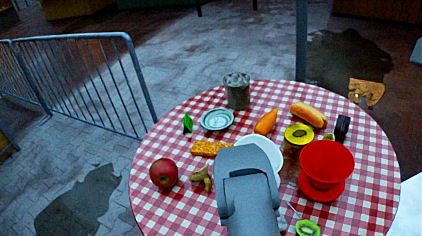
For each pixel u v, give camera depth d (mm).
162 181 592
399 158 1726
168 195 602
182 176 641
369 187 517
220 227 518
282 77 2847
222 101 858
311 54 3176
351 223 464
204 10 5365
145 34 4736
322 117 674
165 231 528
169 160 607
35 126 2919
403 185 603
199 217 544
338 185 515
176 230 527
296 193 549
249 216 297
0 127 2336
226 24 4443
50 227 1753
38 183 2142
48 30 7290
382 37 3353
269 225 289
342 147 513
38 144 2614
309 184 533
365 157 583
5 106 3577
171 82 3133
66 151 2441
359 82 2563
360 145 615
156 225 543
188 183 621
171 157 697
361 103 2297
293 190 556
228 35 4023
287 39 3616
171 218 552
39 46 5954
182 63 3488
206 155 677
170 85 3082
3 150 2412
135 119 2668
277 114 764
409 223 519
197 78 3107
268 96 840
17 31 9135
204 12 5240
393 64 2745
